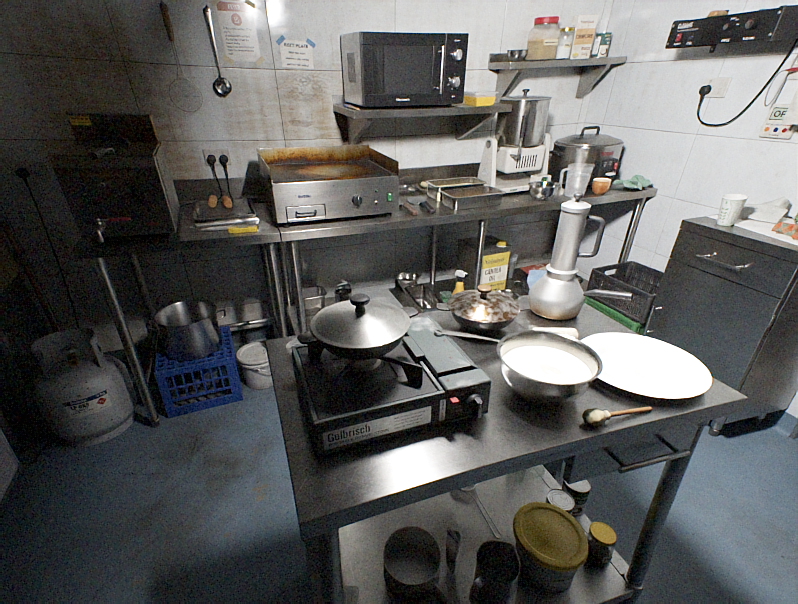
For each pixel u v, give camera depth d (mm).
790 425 2127
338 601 851
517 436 840
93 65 1979
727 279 1884
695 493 1849
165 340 2110
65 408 1922
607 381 958
